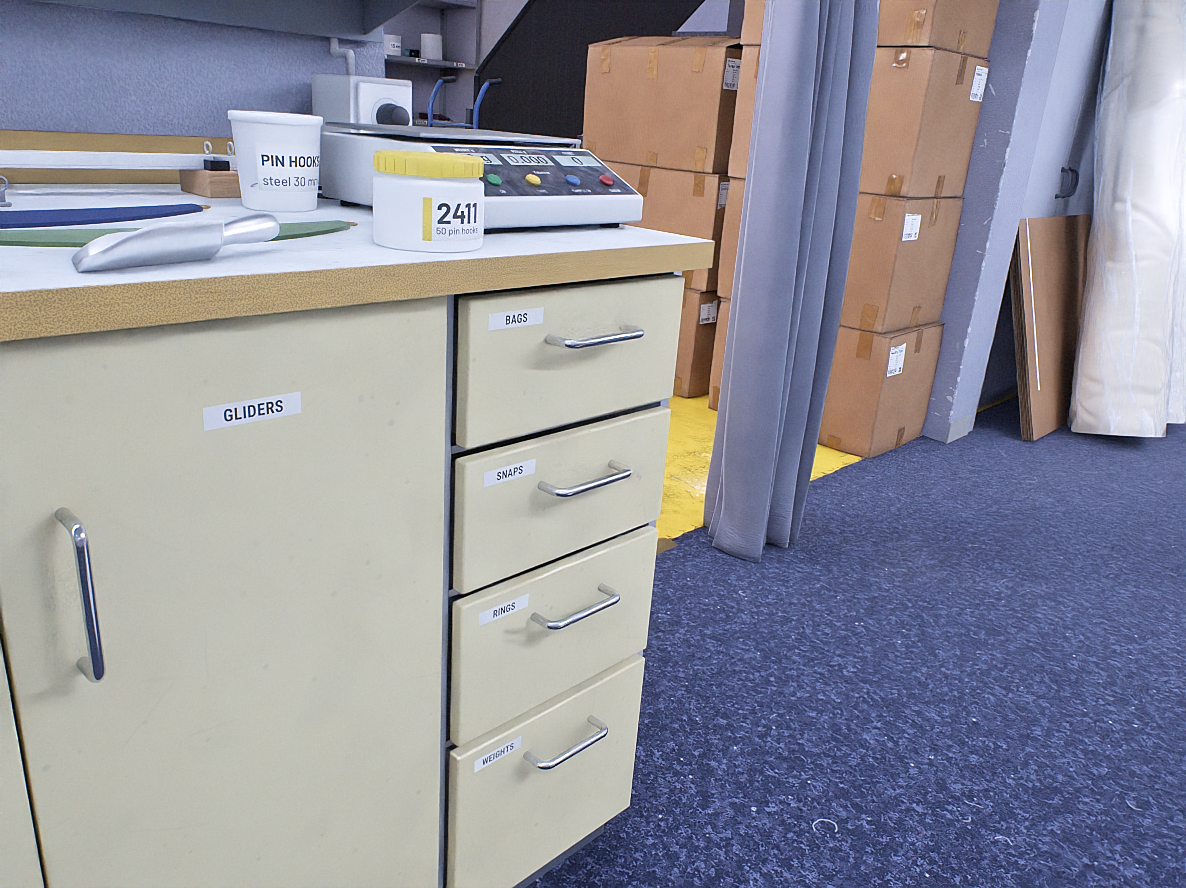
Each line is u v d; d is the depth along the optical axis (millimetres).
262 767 829
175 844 786
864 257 2953
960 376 3266
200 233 671
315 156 1017
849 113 2101
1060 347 3585
